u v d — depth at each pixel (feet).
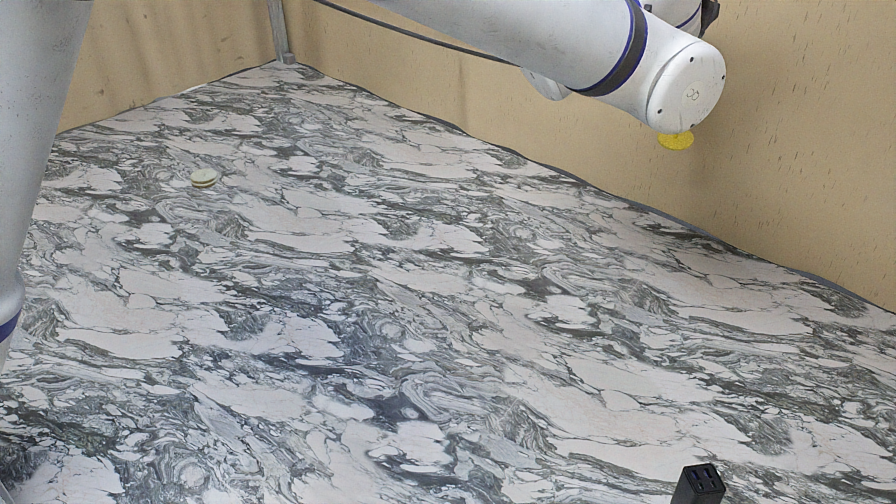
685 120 2.268
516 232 4.219
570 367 3.310
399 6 1.694
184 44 5.723
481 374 3.270
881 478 2.819
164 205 4.439
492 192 4.592
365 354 3.371
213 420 3.039
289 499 2.724
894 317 3.613
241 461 2.867
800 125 3.517
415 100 5.534
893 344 3.450
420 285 3.802
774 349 3.417
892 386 3.224
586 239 4.164
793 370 3.303
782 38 3.378
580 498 2.736
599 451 2.918
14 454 2.888
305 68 6.311
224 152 5.015
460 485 2.781
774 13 3.357
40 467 2.837
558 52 1.925
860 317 3.612
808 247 3.832
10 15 1.637
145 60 5.550
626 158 4.374
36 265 3.925
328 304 3.669
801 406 3.123
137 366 3.298
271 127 5.344
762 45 3.468
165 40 5.577
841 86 3.312
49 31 1.721
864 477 2.823
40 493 2.739
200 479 2.796
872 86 3.239
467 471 2.834
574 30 1.890
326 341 3.443
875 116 3.300
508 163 4.910
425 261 3.978
